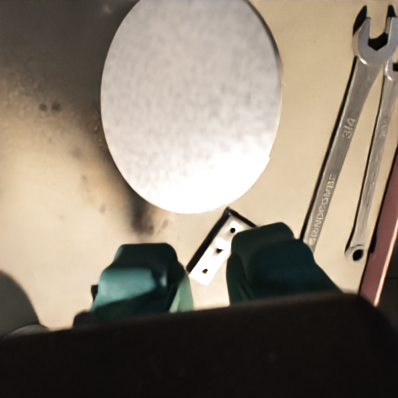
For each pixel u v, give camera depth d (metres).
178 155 0.290
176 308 0.112
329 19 0.380
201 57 0.272
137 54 0.300
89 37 0.318
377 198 0.460
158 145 0.298
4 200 0.331
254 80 0.256
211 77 0.270
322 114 0.406
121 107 0.313
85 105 0.330
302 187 0.423
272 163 0.403
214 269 0.409
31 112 0.319
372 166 0.439
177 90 0.284
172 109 0.288
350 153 0.430
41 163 0.331
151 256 0.111
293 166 0.412
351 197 0.447
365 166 0.442
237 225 0.404
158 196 0.305
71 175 0.342
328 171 0.421
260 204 0.412
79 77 0.323
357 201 0.452
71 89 0.324
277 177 0.409
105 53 0.325
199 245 0.402
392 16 0.395
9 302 0.355
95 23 0.317
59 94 0.321
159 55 0.289
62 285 0.366
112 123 0.321
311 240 0.438
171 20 0.282
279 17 0.364
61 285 0.366
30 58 0.309
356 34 0.390
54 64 0.315
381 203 0.464
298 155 0.410
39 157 0.330
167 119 0.291
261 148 0.259
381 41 0.405
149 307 0.104
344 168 0.433
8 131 0.317
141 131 0.305
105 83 0.320
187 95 0.280
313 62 0.387
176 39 0.281
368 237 0.472
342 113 0.410
